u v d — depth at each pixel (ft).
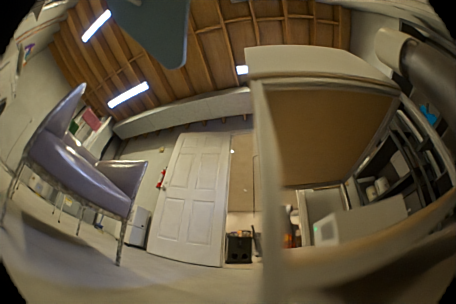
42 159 0.640
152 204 6.344
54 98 4.019
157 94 7.643
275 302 0.391
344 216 1.107
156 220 5.086
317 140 2.366
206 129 8.806
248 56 2.184
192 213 5.318
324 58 1.768
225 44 5.321
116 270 1.284
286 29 4.020
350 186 4.707
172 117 7.565
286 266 0.493
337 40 3.864
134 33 1.101
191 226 4.992
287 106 1.867
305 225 4.390
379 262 0.321
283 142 2.493
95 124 3.534
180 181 6.191
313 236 4.098
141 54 4.950
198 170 6.508
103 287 0.634
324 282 0.387
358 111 1.685
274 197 0.710
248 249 5.879
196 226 4.990
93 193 1.449
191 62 6.097
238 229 23.584
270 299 0.420
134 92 6.543
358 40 3.259
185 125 9.056
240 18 3.884
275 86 1.528
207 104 6.811
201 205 5.506
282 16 3.723
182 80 6.964
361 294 0.608
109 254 1.944
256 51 2.386
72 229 2.082
